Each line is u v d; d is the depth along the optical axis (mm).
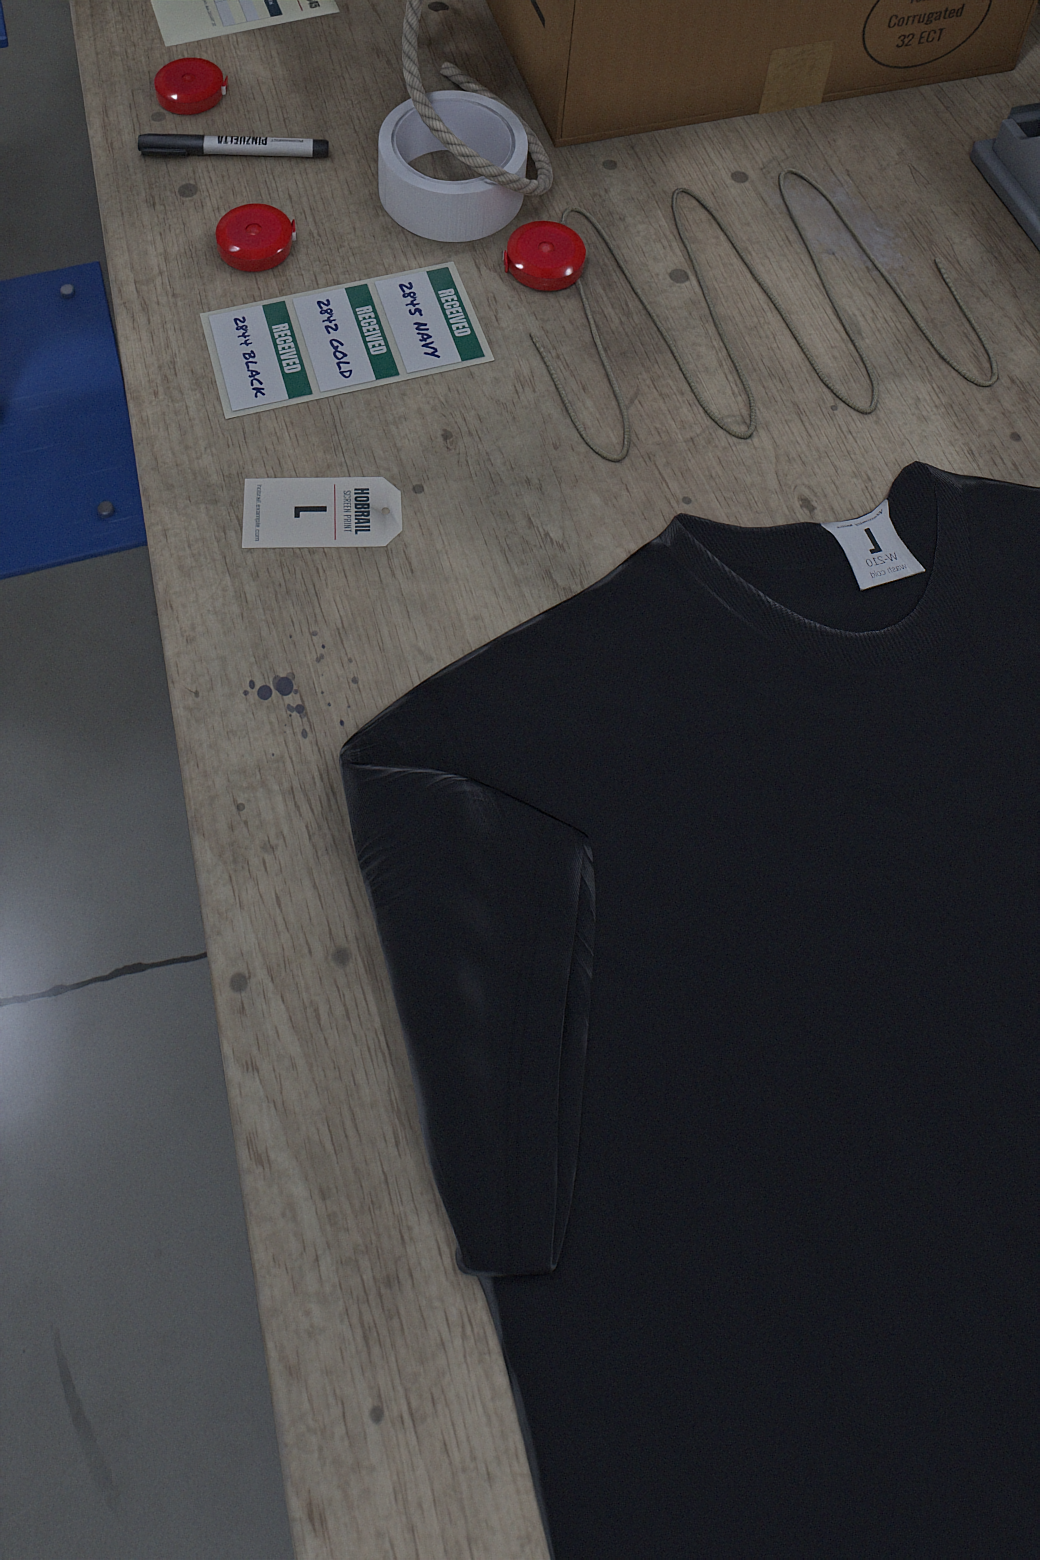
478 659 822
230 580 863
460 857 724
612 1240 632
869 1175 645
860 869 736
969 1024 686
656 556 864
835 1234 631
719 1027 688
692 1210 638
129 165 1111
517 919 716
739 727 789
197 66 1167
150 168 1108
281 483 909
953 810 755
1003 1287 617
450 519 888
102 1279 1330
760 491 897
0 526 1872
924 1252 626
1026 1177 644
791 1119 661
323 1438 591
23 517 1880
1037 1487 572
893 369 959
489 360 972
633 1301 617
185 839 1603
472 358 972
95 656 1757
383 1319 618
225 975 713
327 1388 602
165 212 1075
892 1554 560
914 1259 624
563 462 915
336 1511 576
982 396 943
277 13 1235
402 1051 688
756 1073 674
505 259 1018
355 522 888
